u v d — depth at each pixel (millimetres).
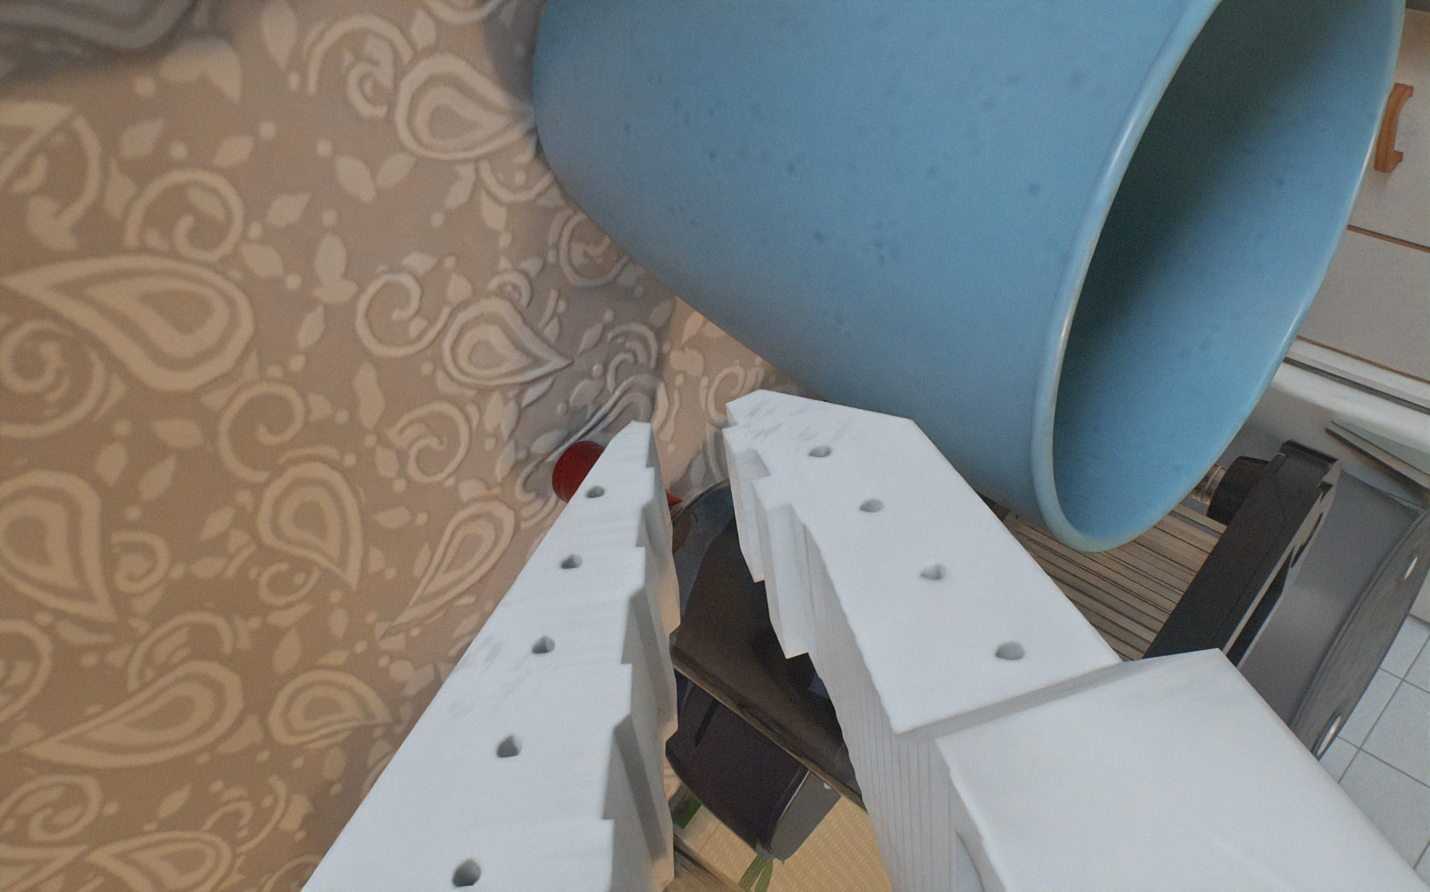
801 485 98
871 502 95
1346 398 1641
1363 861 51
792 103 139
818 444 103
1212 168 179
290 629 208
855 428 104
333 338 190
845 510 94
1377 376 1608
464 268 202
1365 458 1689
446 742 79
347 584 213
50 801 188
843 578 86
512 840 71
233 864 222
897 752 73
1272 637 1482
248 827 221
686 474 272
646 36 161
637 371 245
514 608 90
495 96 192
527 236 209
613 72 167
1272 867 52
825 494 96
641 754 82
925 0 128
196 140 161
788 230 142
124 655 187
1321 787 54
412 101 182
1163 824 54
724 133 148
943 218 124
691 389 260
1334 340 1628
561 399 233
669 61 156
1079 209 112
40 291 155
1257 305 176
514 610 90
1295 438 1770
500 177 200
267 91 165
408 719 240
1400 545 1458
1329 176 167
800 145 138
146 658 190
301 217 177
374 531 213
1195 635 224
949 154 122
